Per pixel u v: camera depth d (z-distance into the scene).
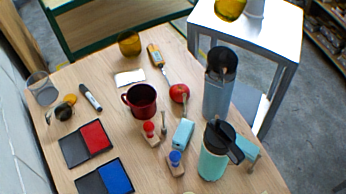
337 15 1.226
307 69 1.726
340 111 1.564
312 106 1.633
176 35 1.863
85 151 0.835
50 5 1.172
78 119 0.879
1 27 0.921
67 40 1.516
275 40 0.821
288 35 0.817
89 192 0.793
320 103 1.623
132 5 1.517
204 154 0.614
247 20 0.874
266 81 1.771
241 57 1.876
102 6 1.569
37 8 2.616
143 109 0.767
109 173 0.785
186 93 0.771
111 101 0.873
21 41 1.243
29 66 1.177
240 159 0.530
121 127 0.837
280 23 0.842
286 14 0.852
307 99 1.657
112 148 0.822
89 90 0.906
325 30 1.485
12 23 1.204
